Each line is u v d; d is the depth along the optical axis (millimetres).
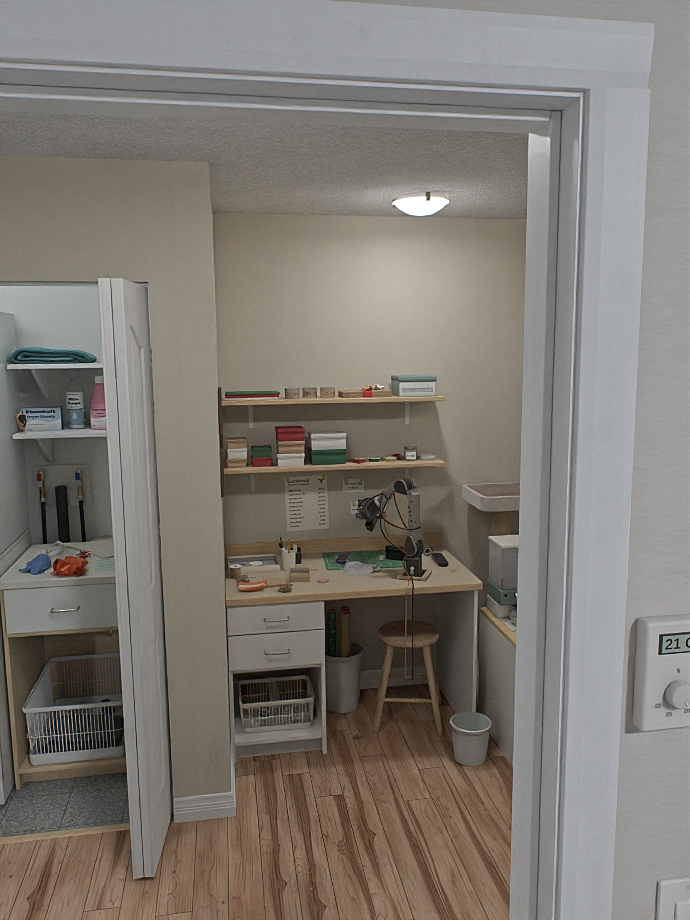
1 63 604
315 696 3530
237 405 3632
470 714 3341
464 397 3826
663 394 748
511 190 3044
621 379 721
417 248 3673
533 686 817
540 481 781
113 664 3620
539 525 788
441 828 2802
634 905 833
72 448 3528
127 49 609
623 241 702
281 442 3513
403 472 3828
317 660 3229
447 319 3751
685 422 757
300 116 704
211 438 2674
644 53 680
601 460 732
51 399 3479
